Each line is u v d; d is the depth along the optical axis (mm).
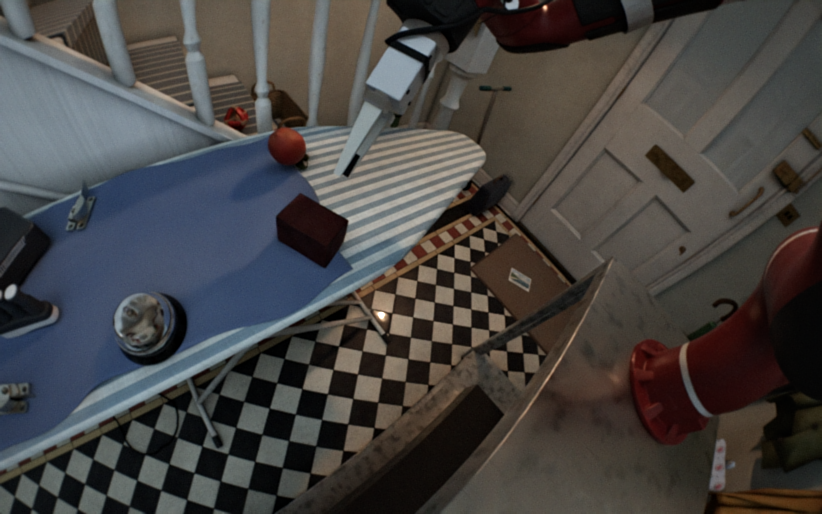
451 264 1541
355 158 336
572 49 1185
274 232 355
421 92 725
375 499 627
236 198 369
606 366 383
